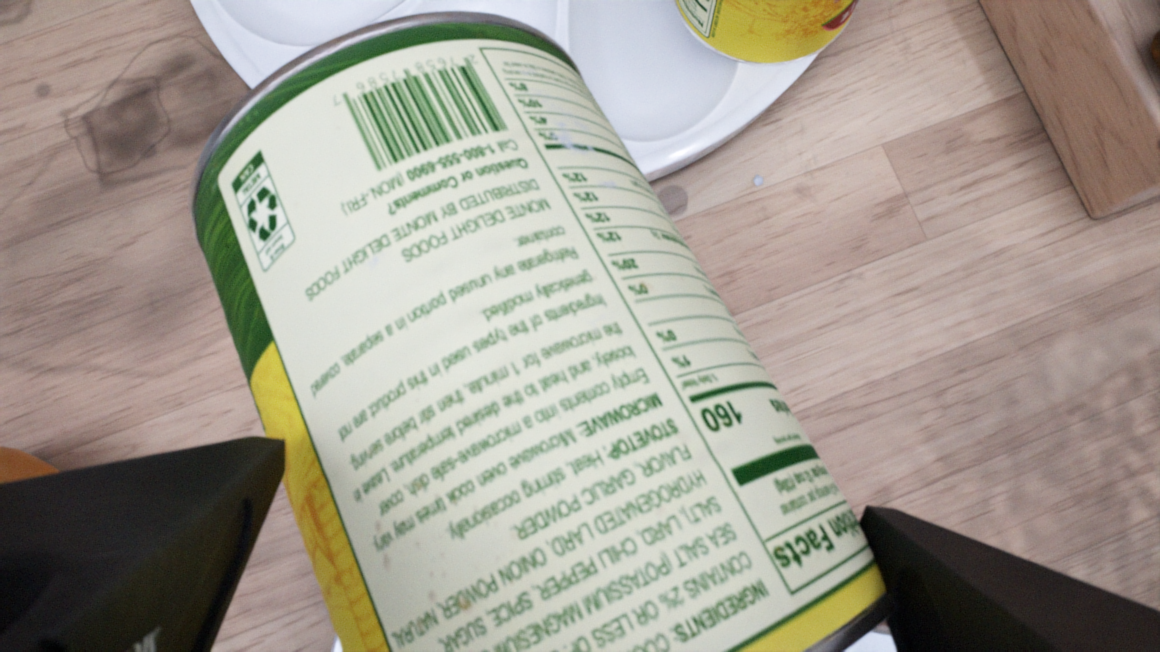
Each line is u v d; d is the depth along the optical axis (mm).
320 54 112
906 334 319
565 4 320
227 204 116
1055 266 324
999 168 331
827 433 312
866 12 342
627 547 86
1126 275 323
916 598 92
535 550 86
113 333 316
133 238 323
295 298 105
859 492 308
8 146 329
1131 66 280
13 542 61
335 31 326
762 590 86
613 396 93
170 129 331
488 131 109
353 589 97
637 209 115
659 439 92
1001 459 310
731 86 312
